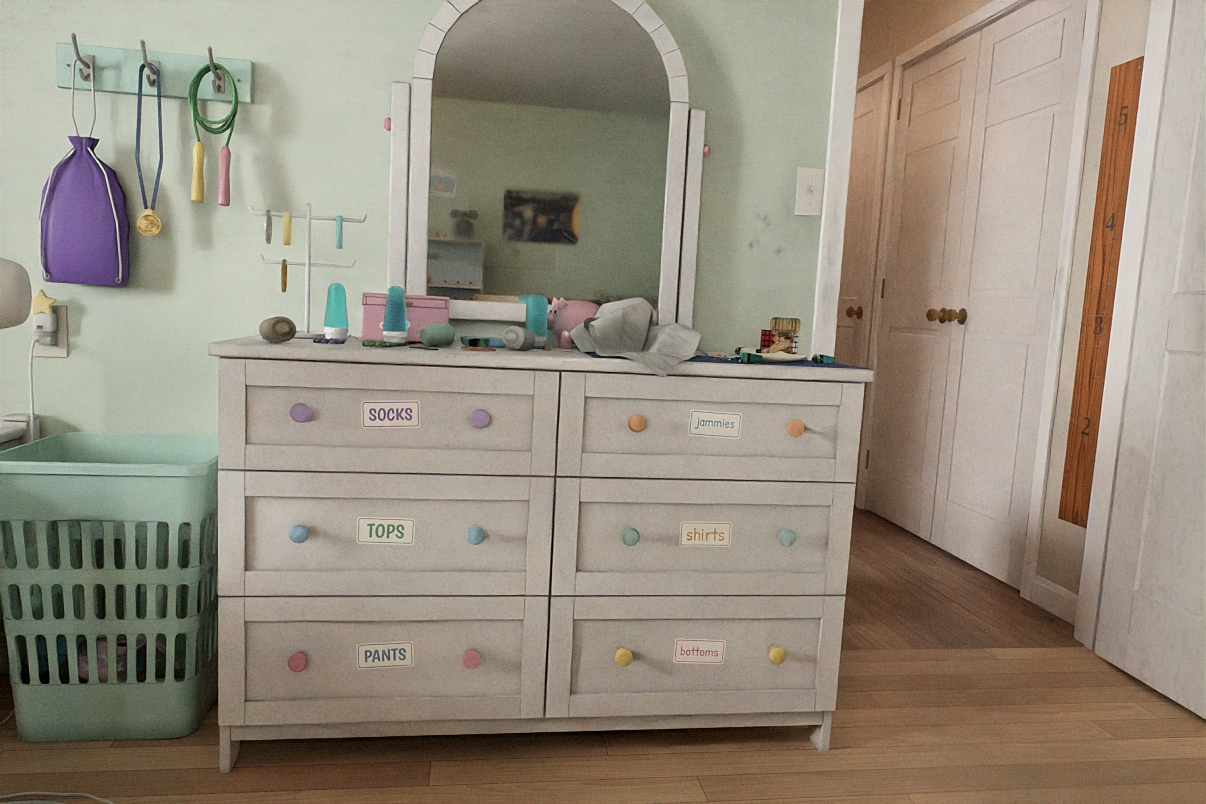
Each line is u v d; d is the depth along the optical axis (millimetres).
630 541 1541
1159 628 2070
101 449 1826
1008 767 1696
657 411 1559
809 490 1616
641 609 1594
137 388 1849
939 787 1610
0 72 1734
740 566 1622
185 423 1873
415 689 1555
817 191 2019
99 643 1722
